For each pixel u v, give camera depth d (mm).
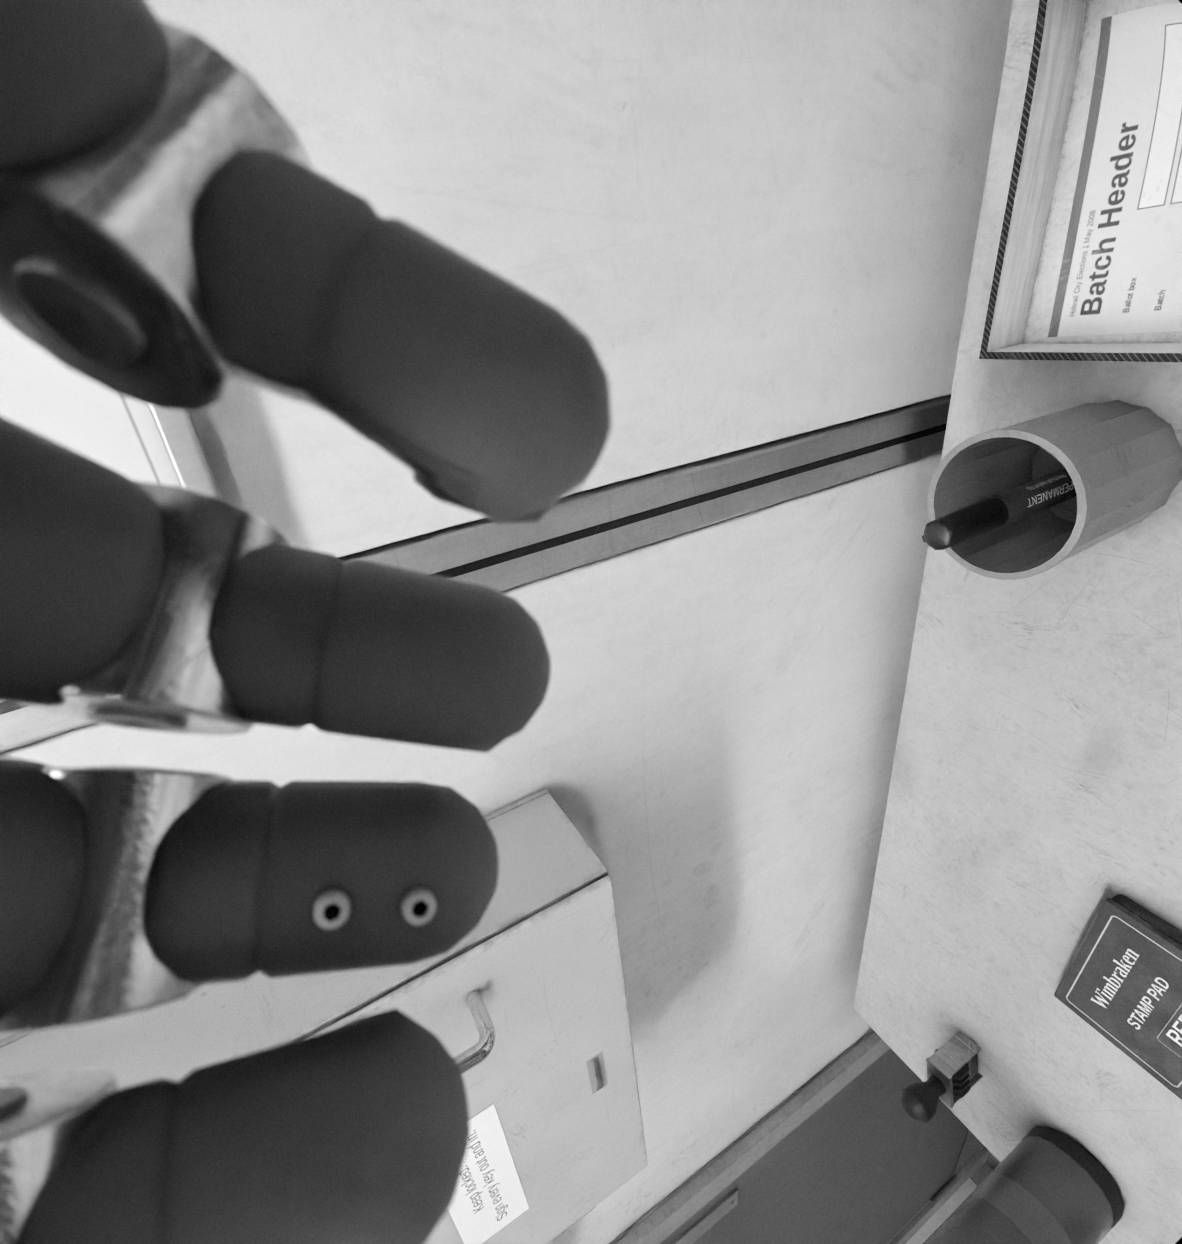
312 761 328
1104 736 413
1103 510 306
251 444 262
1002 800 496
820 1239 1166
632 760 447
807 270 366
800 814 586
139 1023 297
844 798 616
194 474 241
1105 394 356
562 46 264
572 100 273
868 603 516
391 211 256
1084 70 318
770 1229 991
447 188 263
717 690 464
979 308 399
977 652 475
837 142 345
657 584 398
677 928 556
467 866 52
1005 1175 527
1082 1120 523
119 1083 274
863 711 574
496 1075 356
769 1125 811
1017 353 353
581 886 340
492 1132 374
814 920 683
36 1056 289
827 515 453
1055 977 504
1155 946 410
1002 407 406
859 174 360
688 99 297
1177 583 354
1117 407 341
